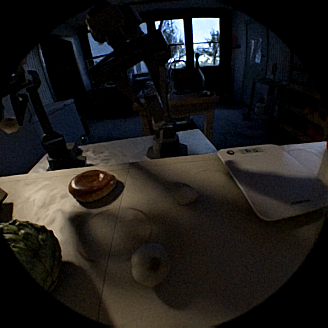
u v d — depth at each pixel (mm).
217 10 3446
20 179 407
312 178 260
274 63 2549
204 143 787
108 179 326
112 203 296
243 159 341
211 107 1340
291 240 191
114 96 4546
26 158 1354
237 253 192
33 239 155
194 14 3541
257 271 168
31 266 131
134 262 166
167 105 629
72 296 162
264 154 348
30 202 319
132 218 262
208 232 225
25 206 309
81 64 3914
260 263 175
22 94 297
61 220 270
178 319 138
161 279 164
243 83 3819
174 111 1358
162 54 495
